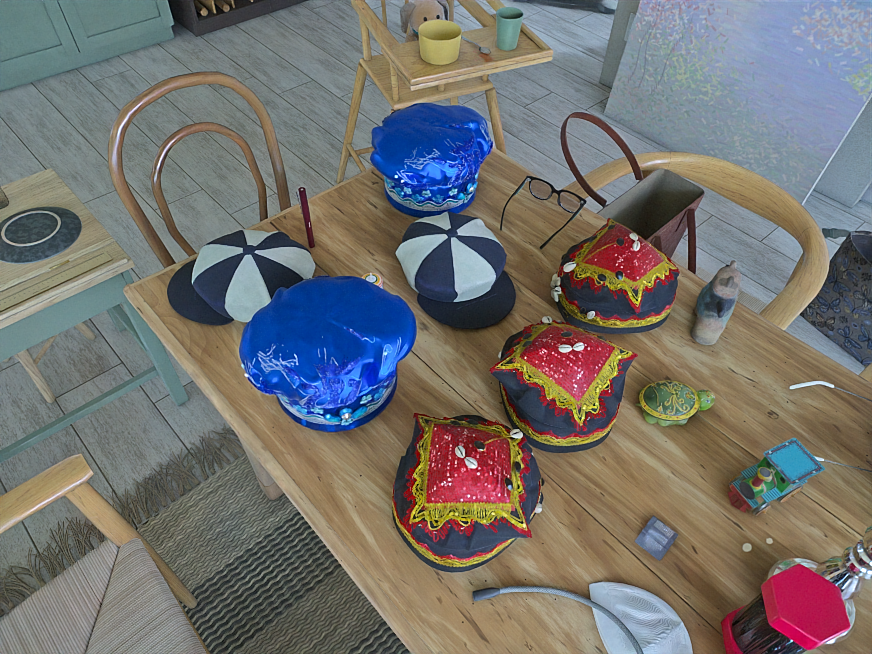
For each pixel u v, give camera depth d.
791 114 2.437
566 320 1.175
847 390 1.096
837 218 2.577
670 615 0.848
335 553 0.903
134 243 2.388
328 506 0.939
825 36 2.263
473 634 0.833
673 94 2.735
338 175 2.612
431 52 1.749
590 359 0.962
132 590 1.165
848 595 0.783
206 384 1.075
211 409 1.936
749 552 0.913
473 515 0.828
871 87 2.227
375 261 1.268
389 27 3.526
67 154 2.719
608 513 0.943
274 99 3.038
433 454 0.864
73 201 1.641
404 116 1.320
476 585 0.872
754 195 1.546
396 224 1.341
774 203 1.516
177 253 2.361
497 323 1.173
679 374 1.108
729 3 2.440
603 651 0.825
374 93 3.096
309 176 2.673
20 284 1.455
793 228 1.481
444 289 1.145
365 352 0.932
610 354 0.985
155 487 1.768
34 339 1.481
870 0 2.137
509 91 3.139
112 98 2.999
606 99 3.111
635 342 1.151
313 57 3.297
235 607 1.572
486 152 1.313
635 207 1.619
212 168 2.689
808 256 1.397
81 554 1.647
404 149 1.256
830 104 2.333
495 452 0.856
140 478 1.789
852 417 1.062
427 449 0.876
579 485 0.970
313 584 1.609
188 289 1.185
